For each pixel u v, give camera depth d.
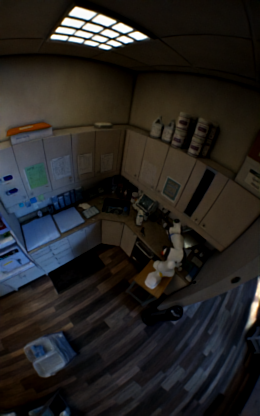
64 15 0.245
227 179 1.013
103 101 1.546
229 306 1.860
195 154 1.213
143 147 1.640
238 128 0.962
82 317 1.641
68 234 1.781
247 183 0.892
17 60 0.618
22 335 1.164
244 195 0.929
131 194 2.473
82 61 1.011
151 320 1.570
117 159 1.992
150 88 1.479
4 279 1.297
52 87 1.042
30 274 1.700
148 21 0.332
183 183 1.405
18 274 1.413
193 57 0.637
